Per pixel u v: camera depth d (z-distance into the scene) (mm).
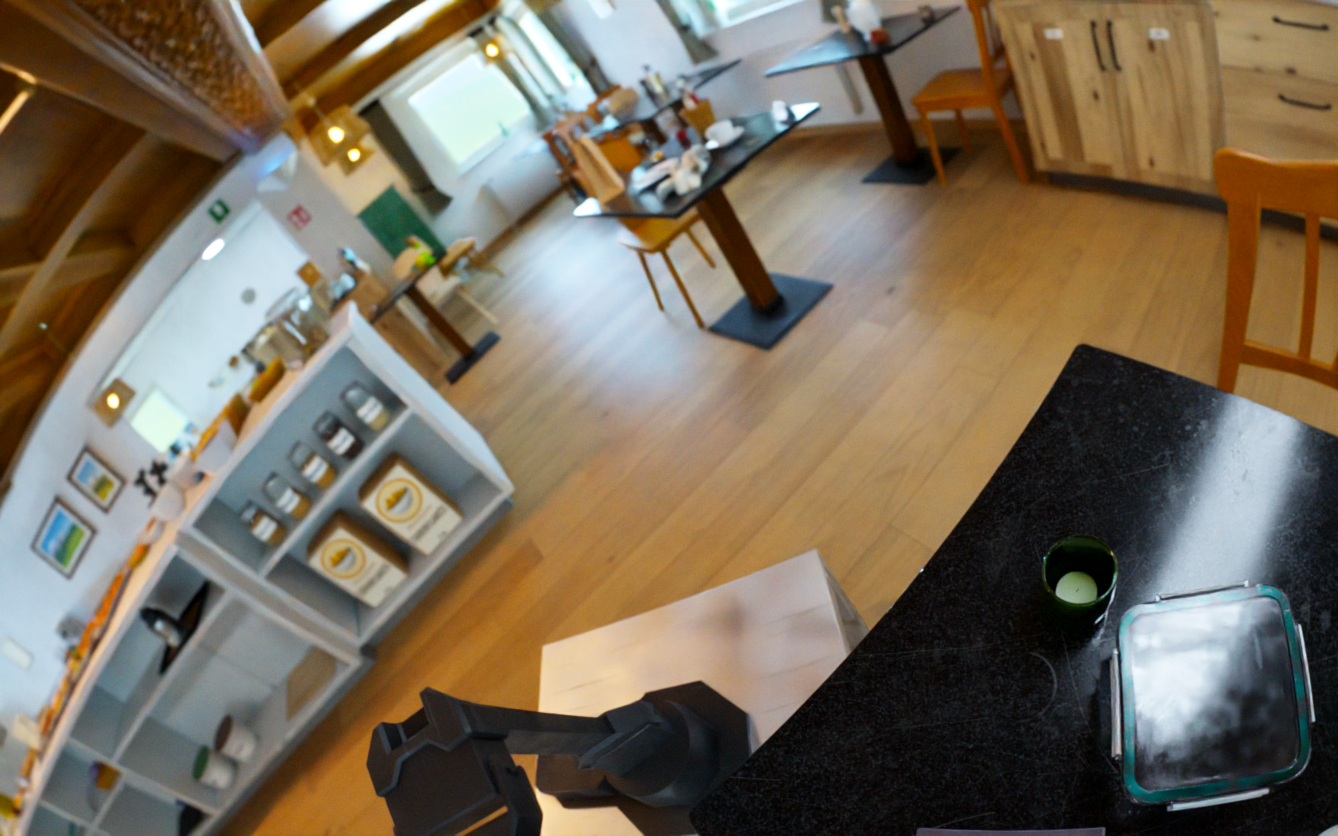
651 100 3457
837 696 476
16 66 606
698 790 572
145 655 1771
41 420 3164
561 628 1745
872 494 1492
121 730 1525
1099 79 1353
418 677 1927
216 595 1672
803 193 2979
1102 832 262
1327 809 157
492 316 4349
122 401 3160
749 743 600
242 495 1911
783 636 685
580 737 459
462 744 282
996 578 467
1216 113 1067
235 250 7011
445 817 261
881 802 388
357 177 5161
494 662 1787
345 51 3427
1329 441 311
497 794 262
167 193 3232
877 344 1871
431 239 5413
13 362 2368
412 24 4283
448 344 4525
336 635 2018
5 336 1784
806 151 3414
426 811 267
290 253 7564
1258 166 414
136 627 1723
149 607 1601
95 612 3867
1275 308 1032
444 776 275
